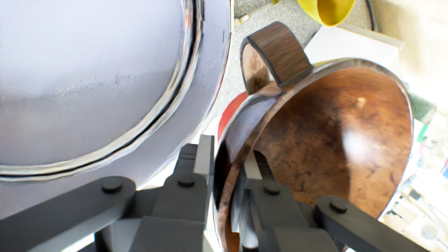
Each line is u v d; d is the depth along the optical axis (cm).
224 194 8.4
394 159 13.4
